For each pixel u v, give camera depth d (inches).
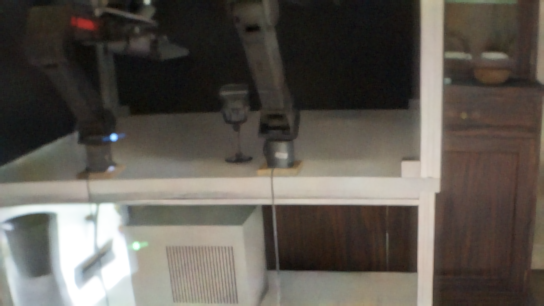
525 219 96.53
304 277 94.40
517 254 98.94
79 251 132.22
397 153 64.43
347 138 71.19
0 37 63.71
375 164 60.63
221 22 84.24
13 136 67.96
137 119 87.66
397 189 56.78
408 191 56.81
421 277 60.44
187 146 70.21
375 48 84.08
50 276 120.86
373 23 82.73
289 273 95.81
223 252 78.58
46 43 48.71
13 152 68.20
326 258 102.29
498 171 94.00
